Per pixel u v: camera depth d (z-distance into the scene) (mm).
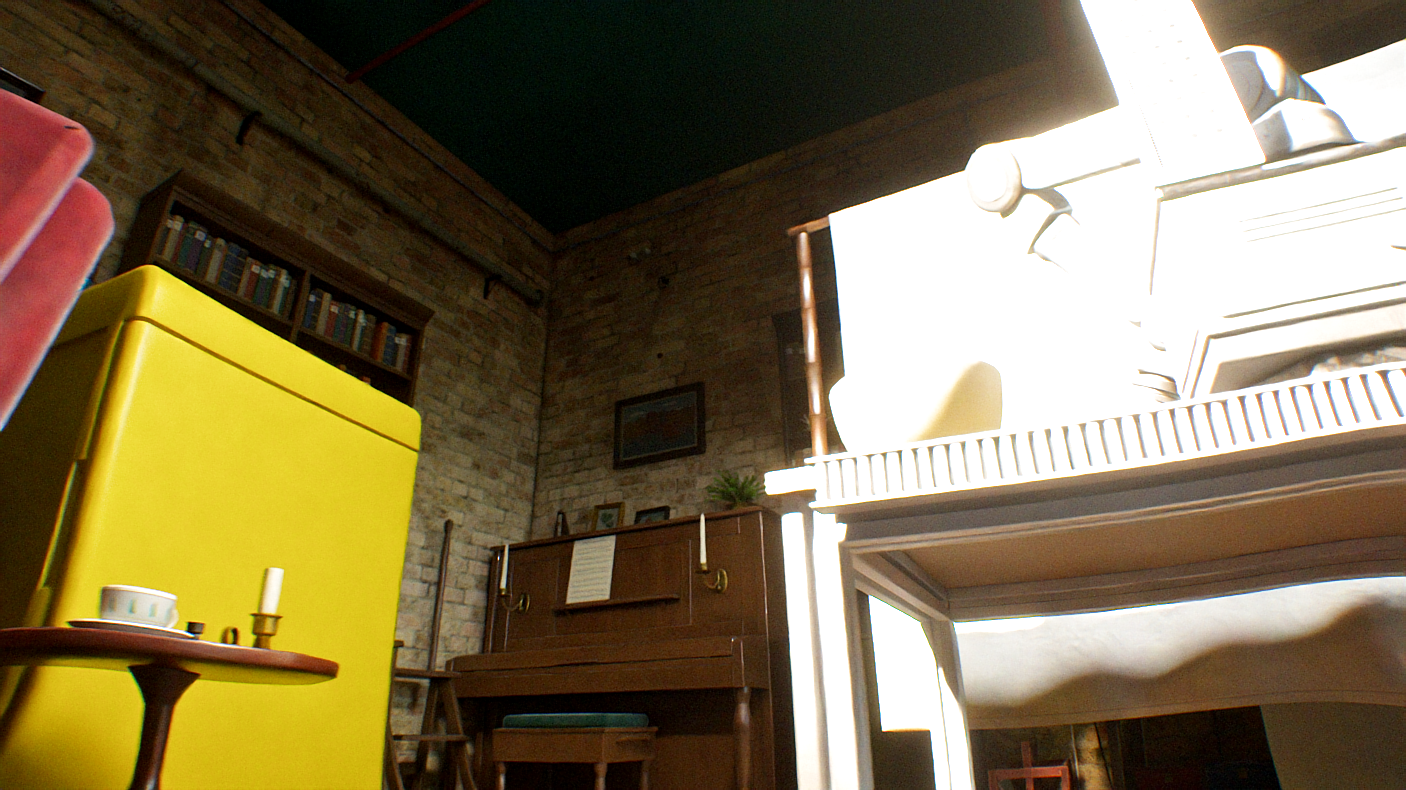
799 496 696
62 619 1116
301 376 1695
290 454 1630
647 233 4658
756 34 3628
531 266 4788
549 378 4626
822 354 3540
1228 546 961
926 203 1619
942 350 1484
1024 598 1148
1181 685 1104
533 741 2862
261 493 1541
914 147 3931
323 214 3466
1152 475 586
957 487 597
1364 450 522
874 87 3942
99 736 1124
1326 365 606
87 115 2549
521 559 3754
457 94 3947
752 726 2720
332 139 3598
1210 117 714
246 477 1512
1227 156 693
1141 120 743
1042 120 3625
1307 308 617
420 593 3514
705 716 3018
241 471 1503
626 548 3477
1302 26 3139
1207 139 708
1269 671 1048
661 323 4342
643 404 4173
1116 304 1001
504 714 3476
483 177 4550
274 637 1505
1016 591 1146
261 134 3240
